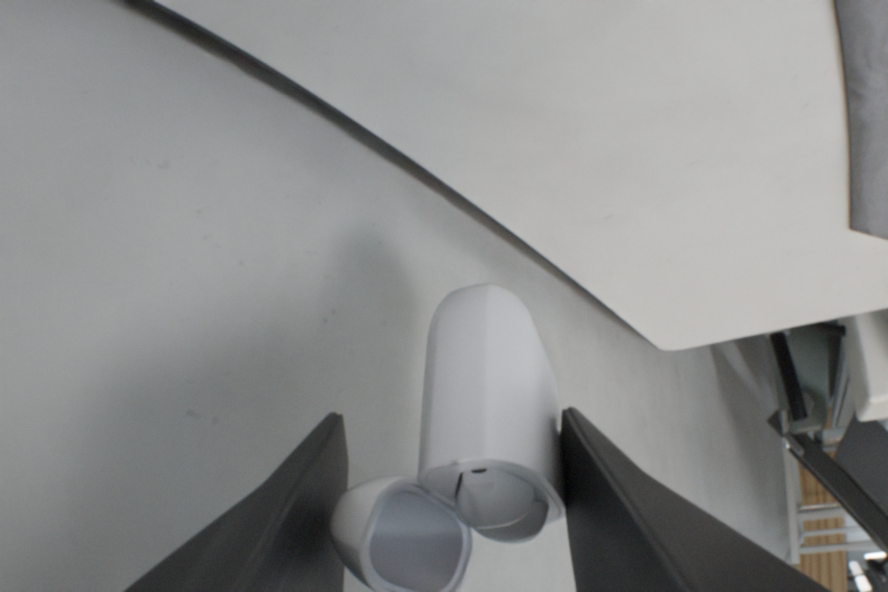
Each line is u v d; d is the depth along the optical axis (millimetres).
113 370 93
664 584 54
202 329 115
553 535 244
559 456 95
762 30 104
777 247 221
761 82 123
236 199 127
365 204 173
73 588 75
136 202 100
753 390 1170
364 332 164
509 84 130
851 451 478
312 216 151
